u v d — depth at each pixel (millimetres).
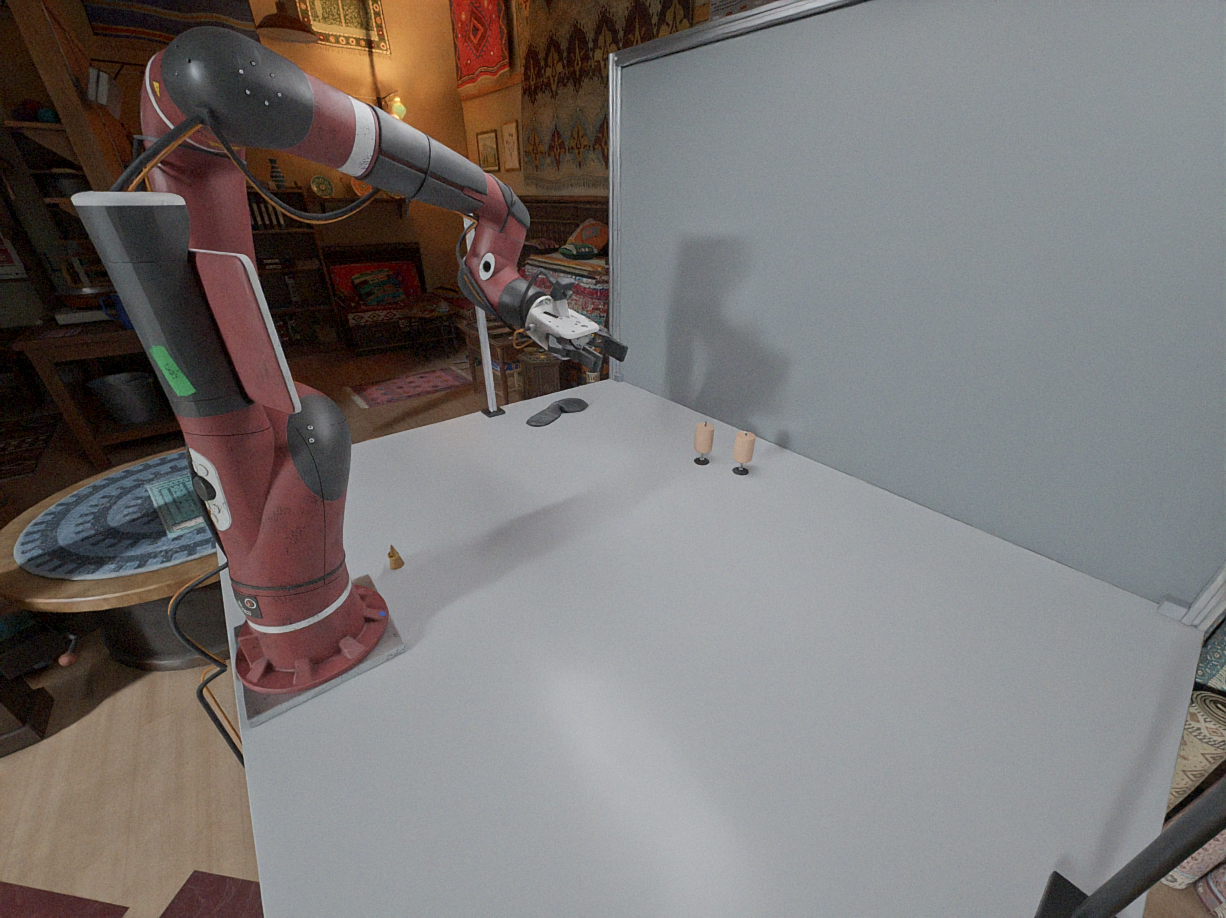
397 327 5029
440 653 755
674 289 1526
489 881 504
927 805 571
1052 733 649
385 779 592
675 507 1115
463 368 4635
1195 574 811
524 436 1438
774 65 1087
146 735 1489
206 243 640
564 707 677
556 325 815
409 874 509
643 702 685
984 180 868
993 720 665
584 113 3652
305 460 613
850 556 967
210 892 1155
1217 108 657
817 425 1280
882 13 908
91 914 1118
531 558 955
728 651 763
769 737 641
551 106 3949
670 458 1324
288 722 655
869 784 591
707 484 1205
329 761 610
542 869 514
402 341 5113
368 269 5153
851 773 602
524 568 929
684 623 812
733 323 1390
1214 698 1089
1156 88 691
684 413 1599
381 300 5055
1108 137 740
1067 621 822
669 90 1319
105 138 2739
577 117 3725
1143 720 666
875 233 1032
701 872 513
